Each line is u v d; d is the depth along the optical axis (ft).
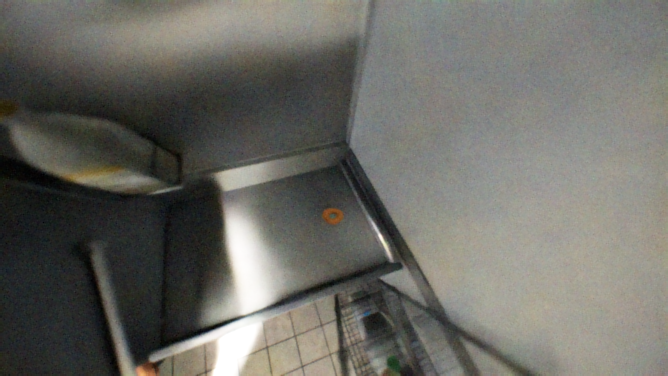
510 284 1.018
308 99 1.874
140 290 2.001
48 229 1.498
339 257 2.535
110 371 1.546
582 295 0.723
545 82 0.611
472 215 1.097
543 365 1.003
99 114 1.404
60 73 1.118
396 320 3.909
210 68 1.339
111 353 1.592
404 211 1.925
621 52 0.465
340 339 1.917
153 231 2.414
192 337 1.922
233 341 4.096
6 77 1.063
